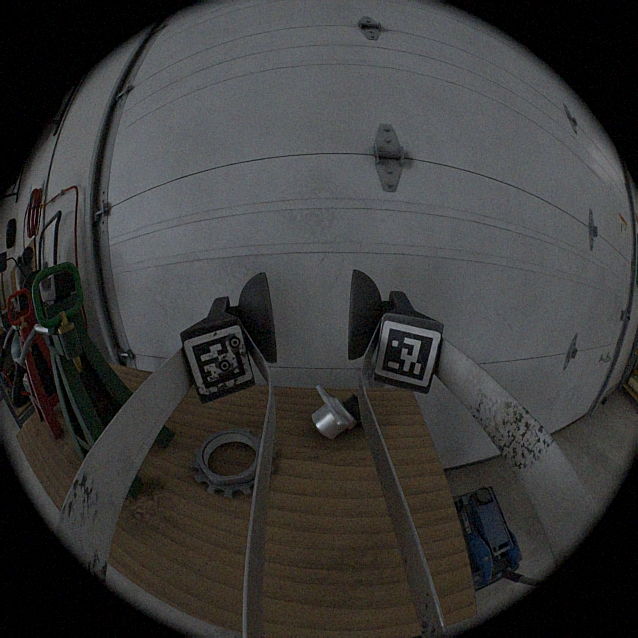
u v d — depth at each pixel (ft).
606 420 1.776
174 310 1.894
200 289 1.806
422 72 0.953
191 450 0.936
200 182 1.466
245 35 0.775
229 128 1.288
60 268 0.397
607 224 1.027
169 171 1.413
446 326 1.804
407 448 0.984
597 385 2.031
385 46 0.848
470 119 1.099
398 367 0.229
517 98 0.804
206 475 0.789
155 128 1.214
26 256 0.968
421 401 2.106
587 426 2.091
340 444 1.047
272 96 1.173
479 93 0.935
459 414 2.168
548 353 1.839
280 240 1.634
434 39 0.670
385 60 0.945
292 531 0.606
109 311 2.001
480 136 1.152
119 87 0.789
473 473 2.466
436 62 0.858
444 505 0.642
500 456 2.558
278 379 2.086
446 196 1.417
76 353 0.479
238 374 0.225
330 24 0.728
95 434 0.533
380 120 1.231
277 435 1.103
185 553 0.411
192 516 0.590
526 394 2.062
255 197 1.517
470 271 1.615
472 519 1.732
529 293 1.619
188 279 1.777
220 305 0.260
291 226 1.592
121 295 1.872
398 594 0.305
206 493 0.720
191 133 1.283
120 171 1.358
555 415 2.245
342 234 1.596
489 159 1.227
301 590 0.357
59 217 1.343
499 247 1.509
